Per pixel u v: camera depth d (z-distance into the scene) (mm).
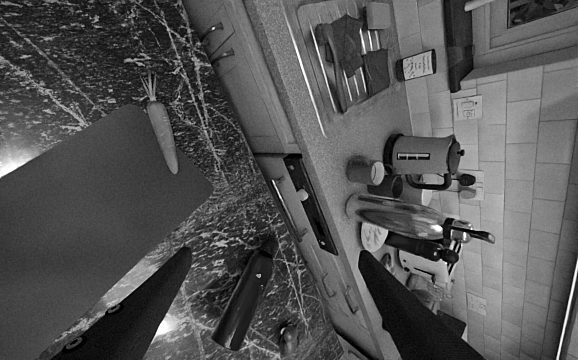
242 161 559
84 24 361
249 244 594
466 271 1214
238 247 574
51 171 351
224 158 529
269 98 694
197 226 504
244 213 576
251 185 581
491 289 1162
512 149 797
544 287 968
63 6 345
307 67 588
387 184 760
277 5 517
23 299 345
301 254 1244
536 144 745
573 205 759
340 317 1324
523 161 792
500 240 996
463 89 806
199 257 514
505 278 1074
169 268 75
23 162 334
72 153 364
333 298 1238
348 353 1268
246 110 847
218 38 717
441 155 741
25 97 329
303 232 949
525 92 699
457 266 1239
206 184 505
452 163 738
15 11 316
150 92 410
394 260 1024
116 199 405
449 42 744
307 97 601
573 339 678
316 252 1087
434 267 905
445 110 881
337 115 689
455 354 51
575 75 614
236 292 518
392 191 820
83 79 366
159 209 450
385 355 1059
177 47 446
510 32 779
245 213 578
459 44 762
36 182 342
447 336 56
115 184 402
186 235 491
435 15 754
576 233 793
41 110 340
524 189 834
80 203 375
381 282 78
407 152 816
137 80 411
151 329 62
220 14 648
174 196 465
